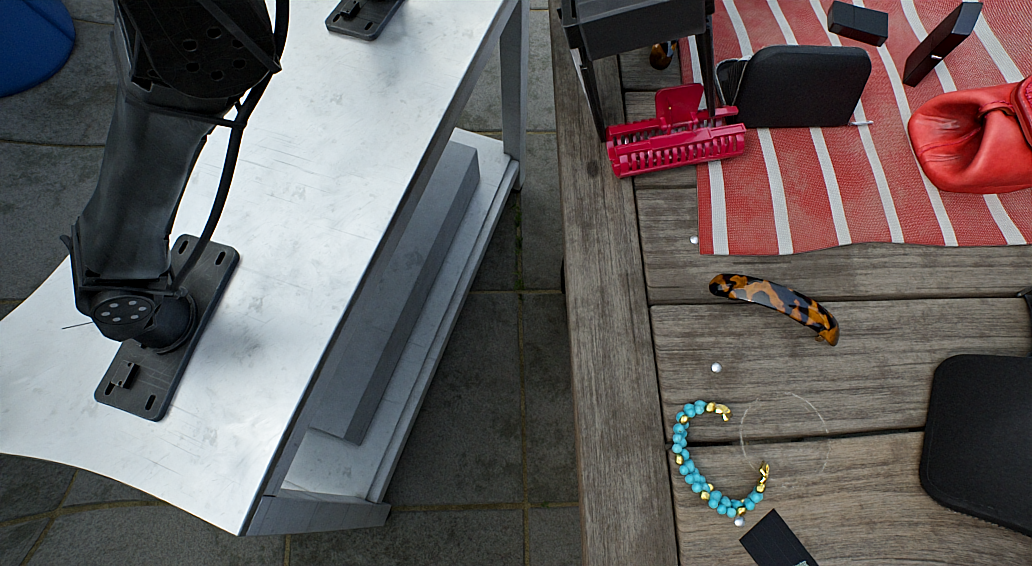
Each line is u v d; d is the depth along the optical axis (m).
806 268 0.404
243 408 0.492
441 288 1.028
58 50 1.409
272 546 0.978
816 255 0.408
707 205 0.420
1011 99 0.400
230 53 0.261
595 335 0.379
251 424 0.486
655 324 0.384
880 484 0.342
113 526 0.982
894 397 0.365
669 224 0.416
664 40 0.292
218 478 0.466
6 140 1.332
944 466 0.330
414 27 0.684
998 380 0.336
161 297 0.431
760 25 0.503
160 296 0.429
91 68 1.431
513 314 1.168
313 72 0.652
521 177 1.238
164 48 0.242
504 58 0.910
